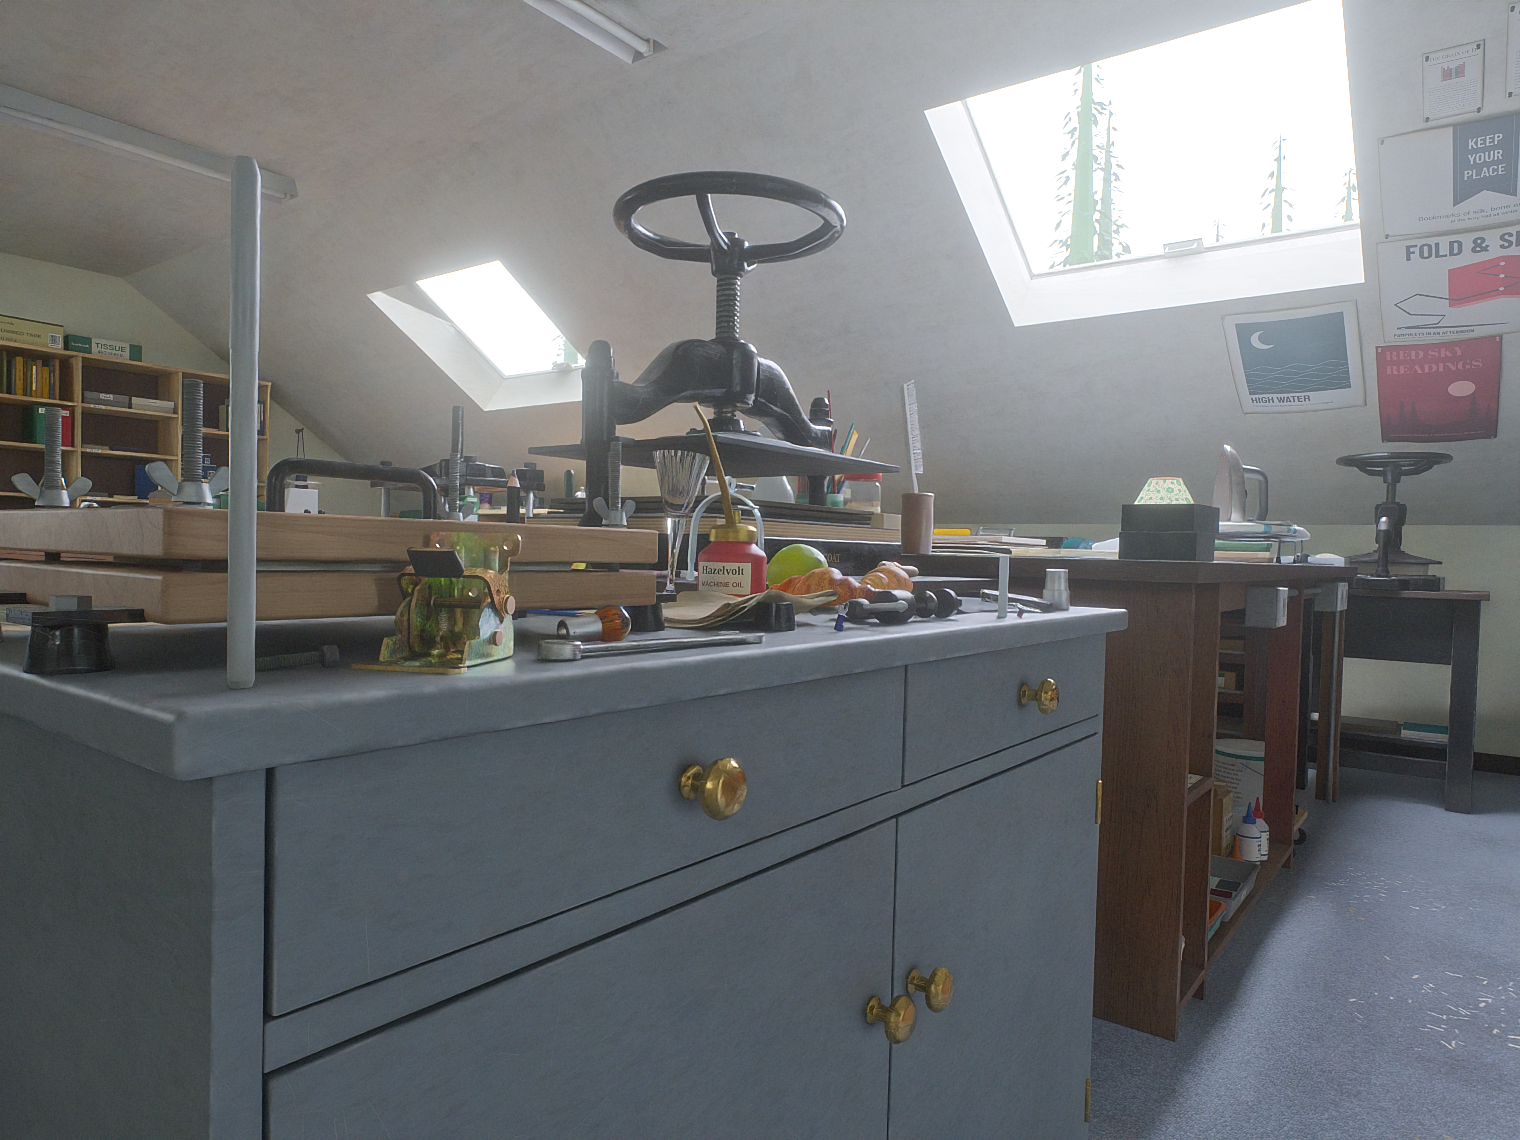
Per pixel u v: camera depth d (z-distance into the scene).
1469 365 3.302
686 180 1.456
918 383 4.440
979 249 3.657
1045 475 4.676
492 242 4.698
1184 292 3.566
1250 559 2.118
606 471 1.414
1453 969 1.969
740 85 3.423
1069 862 1.059
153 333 6.641
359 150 4.268
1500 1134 1.397
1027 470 4.693
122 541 0.427
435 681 0.399
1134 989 1.680
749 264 1.766
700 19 3.145
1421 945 2.091
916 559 1.825
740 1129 0.595
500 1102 0.446
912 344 4.233
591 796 0.485
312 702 0.350
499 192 4.370
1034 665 0.955
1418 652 3.317
